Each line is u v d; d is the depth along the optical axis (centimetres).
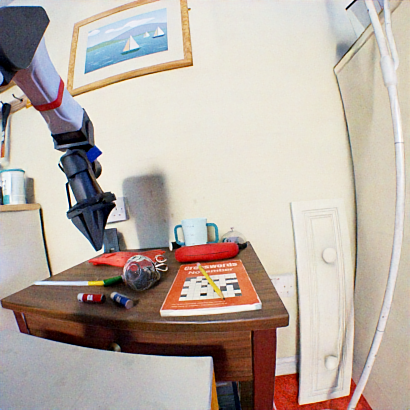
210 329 22.7
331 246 59.7
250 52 62.3
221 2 61.3
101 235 36.7
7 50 11.2
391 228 44.0
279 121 63.4
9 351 16.8
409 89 30.5
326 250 56.3
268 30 60.6
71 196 74.0
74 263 76.2
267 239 66.9
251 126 64.6
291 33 59.7
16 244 60.7
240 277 33.1
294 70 61.1
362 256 58.2
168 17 63.4
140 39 65.4
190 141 67.3
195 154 67.4
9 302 26.9
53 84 23.0
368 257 54.8
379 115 42.6
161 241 71.0
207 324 22.6
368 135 49.1
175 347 25.2
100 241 35.8
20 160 76.4
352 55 45.6
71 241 75.5
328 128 61.6
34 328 28.6
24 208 65.4
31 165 75.7
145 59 65.9
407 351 34.1
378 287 49.2
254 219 66.9
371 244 53.2
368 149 50.3
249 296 26.0
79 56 68.7
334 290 57.4
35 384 13.1
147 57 65.7
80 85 69.5
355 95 50.6
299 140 63.2
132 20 65.0
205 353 24.8
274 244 66.8
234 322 22.3
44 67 19.9
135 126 69.0
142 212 71.0
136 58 66.2
